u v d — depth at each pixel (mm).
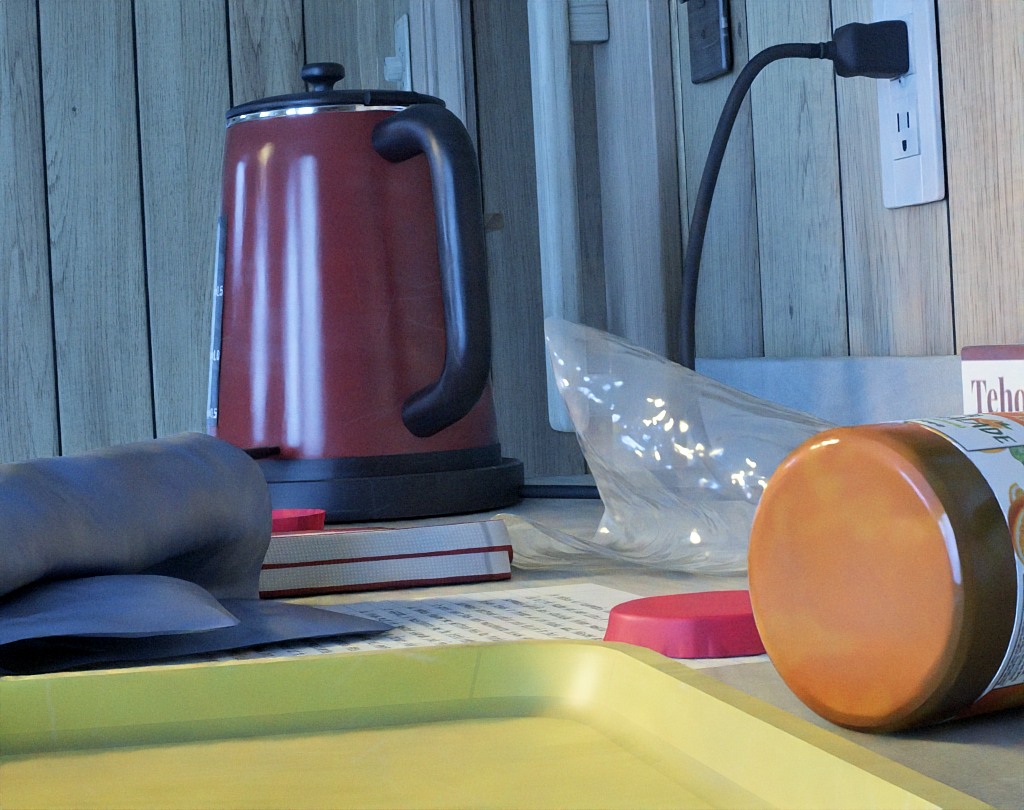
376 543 803
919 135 1057
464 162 1082
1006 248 979
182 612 621
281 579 791
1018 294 969
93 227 3344
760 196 1310
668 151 1471
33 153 3324
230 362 1153
